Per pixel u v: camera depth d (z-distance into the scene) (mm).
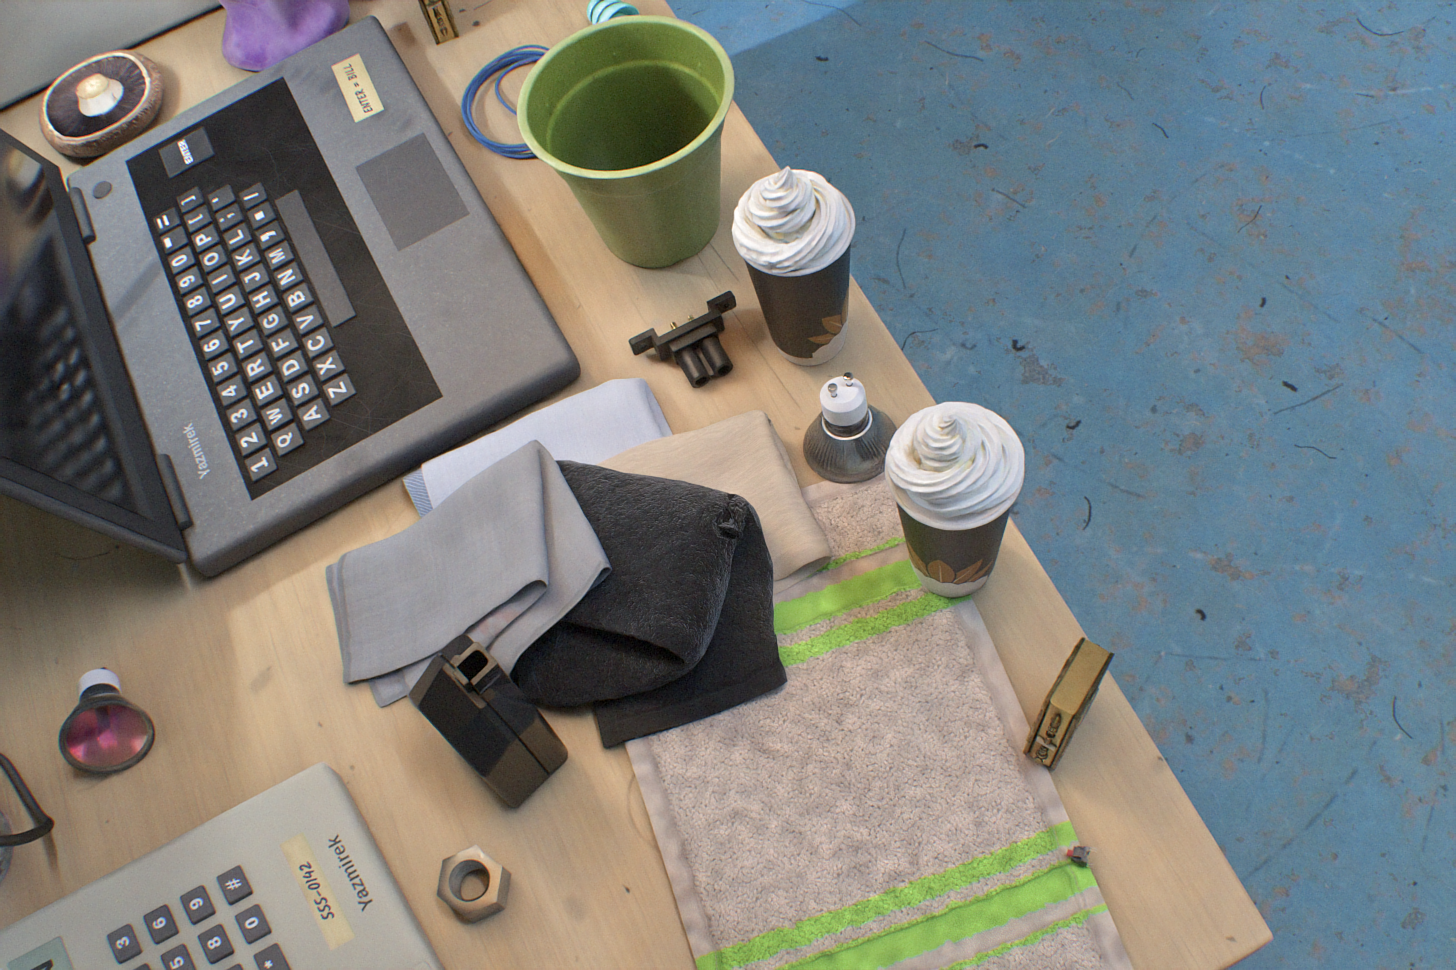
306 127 898
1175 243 1701
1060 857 650
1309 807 1376
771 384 792
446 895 666
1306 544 1504
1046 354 1652
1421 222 1674
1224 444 1571
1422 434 1545
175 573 785
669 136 843
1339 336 1615
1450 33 1809
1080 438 1597
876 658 707
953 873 654
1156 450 1578
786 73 1902
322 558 777
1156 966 626
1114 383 1623
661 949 658
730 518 704
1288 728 1415
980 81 1855
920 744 684
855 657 709
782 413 782
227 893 653
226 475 781
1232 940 626
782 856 667
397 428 781
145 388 818
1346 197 1703
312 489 770
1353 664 1436
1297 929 1323
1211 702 1439
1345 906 1326
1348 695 1422
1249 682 1443
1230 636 1469
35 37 944
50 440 693
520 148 883
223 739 734
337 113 900
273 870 664
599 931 666
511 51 924
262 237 856
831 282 722
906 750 684
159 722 743
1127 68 1838
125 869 660
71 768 737
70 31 953
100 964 633
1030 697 692
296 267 841
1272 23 1848
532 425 781
